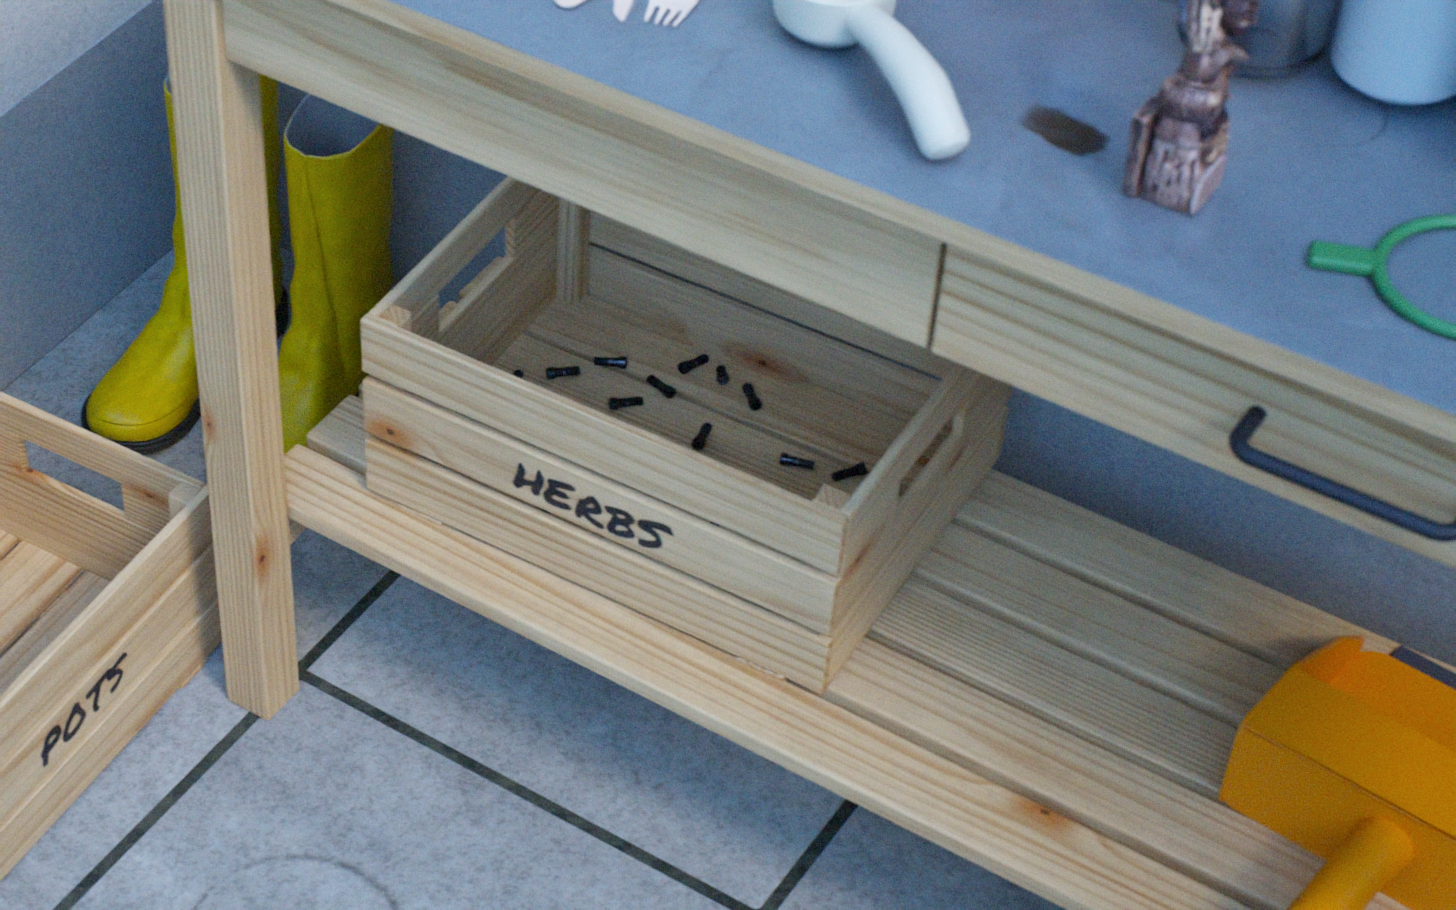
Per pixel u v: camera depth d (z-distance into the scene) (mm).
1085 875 1959
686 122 1645
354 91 1855
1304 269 1514
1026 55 1665
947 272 1623
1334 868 1866
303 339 2570
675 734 2355
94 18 2587
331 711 2393
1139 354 1571
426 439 2179
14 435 2446
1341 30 1607
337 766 2349
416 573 2208
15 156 2572
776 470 2246
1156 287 1510
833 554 1983
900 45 1601
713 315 2338
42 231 2654
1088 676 2090
